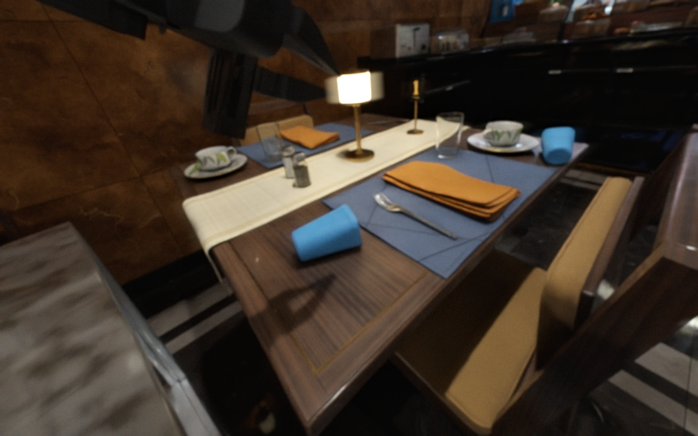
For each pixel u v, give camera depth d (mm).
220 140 1386
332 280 365
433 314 598
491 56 2114
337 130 1071
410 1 1927
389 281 355
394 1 1833
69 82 996
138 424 240
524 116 2272
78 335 327
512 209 471
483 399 460
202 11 108
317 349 283
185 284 1407
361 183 624
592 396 838
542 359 343
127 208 1227
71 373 287
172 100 1204
